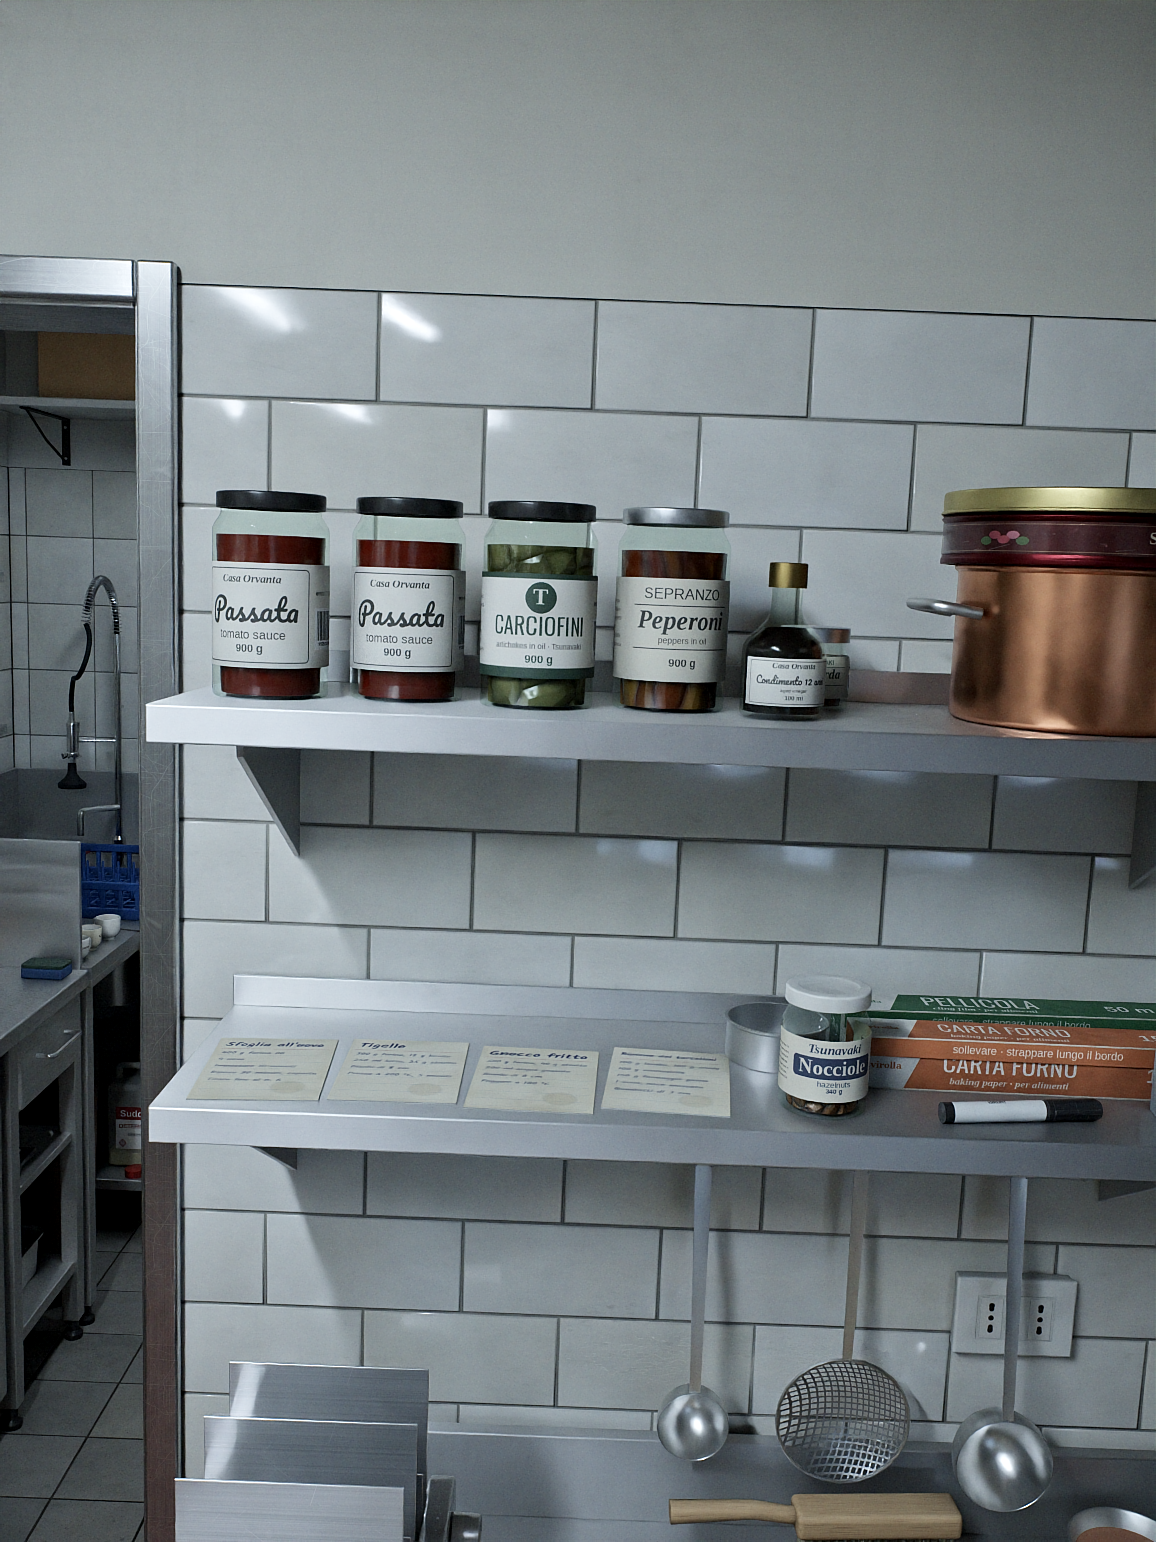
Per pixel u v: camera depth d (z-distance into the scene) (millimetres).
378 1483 1079
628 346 1289
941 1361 1428
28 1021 2896
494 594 1115
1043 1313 1397
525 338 1289
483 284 1281
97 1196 4082
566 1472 1413
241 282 1283
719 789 1347
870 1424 1393
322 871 1361
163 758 1329
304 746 1064
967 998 1318
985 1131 1121
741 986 1374
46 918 3226
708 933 1366
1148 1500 1413
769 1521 1335
